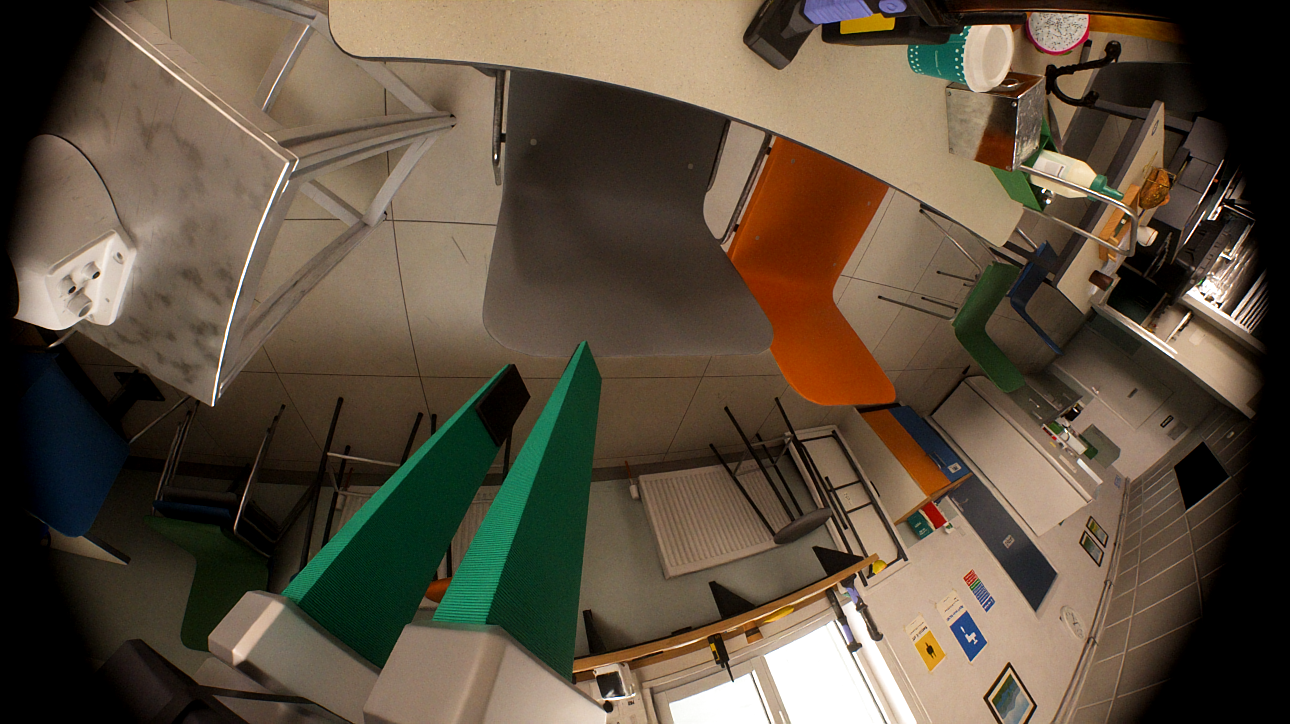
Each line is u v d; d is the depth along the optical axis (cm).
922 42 19.2
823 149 34.5
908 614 145.3
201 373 27.3
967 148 34.1
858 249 142.0
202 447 114.4
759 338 44.4
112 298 17.8
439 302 110.2
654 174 60.4
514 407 11.7
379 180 81.0
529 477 5.3
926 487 181.8
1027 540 195.5
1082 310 111.2
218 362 27.5
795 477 222.9
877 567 138.1
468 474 8.6
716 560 155.7
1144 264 193.4
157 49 11.3
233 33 44.1
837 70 28.7
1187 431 225.9
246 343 36.2
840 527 182.4
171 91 12.8
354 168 76.6
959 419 290.9
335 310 99.8
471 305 114.4
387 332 111.1
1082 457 333.8
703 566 152.0
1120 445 329.0
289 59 47.2
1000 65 21.3
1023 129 25.9
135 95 11.4
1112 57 19.5
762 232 73.9
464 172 87.3
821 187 69.3
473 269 106.5
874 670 127.2
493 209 96.4
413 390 130.2
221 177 18.3
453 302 111.7
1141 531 177.2
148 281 19.6
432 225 93.8
